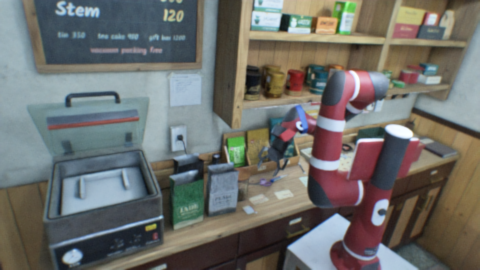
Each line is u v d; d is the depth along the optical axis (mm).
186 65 1257
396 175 987
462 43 1909
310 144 1858
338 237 1305
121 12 1062
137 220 953
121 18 1070
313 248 1231
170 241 1085
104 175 1116
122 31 1089
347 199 1052
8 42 948
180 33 1199
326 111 969
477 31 1919
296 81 1365
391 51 1919
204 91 1375
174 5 1143
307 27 1279
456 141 2097
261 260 1393
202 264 1182
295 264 1207
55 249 850
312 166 1037
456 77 2058
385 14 1500
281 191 1446
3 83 985
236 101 1212
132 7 1073
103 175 1114
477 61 1938
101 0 1017
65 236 850
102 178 1117
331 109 955
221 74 1289
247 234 1247
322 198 1038
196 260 1155
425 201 2003
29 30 945
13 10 923
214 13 1247
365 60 1642
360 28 1646
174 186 1121
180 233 1126
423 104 2286
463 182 2088
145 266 1035
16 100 1022
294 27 1235
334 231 1338
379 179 996
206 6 1218
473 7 1873
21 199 1153
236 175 1194
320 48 1606
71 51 1034
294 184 1516
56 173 1015
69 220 836
